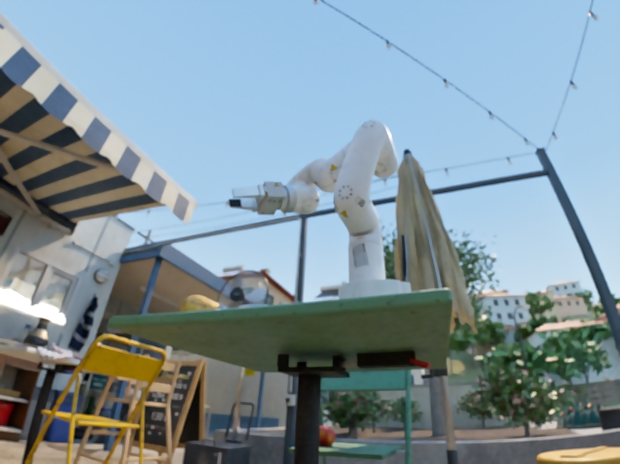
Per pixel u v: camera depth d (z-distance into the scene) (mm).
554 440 1759
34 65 1512
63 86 1695
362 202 624
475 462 1865
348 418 2899
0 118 2032
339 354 758
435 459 1957
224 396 7411
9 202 2951
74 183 2774
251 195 744
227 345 710
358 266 637
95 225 3975
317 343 648
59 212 3367
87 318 3622
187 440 2505
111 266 4126
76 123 1769
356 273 632
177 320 558
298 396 727
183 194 2673
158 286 5286
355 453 927
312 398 714
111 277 4100
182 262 4366
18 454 1895
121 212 3189
